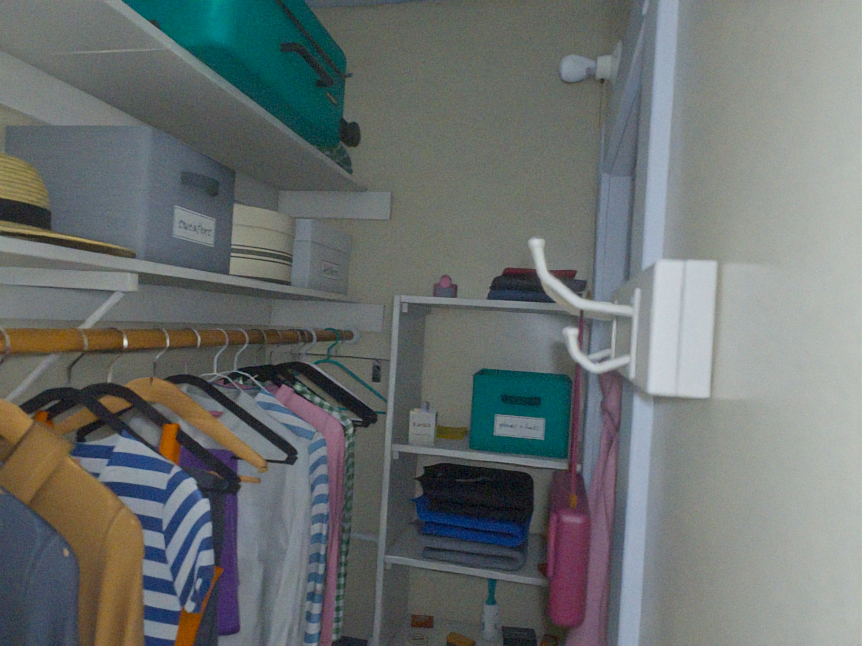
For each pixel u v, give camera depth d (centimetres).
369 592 190.0
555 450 150.0
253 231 131.9
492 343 182.5
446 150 186.5
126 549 63.4
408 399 170.4
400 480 167.0
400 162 189.8
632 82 90.6
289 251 142.6
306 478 109.5
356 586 191.0
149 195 94.3
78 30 90.1
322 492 117.8
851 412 19.9
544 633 177.9
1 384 104.6
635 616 59.9
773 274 28.0
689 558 40.8
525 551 151.3
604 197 142.8
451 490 151.9
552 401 150.3
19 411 68.5
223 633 102.6
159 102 119.6
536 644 170.1
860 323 19.7
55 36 92.7
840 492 20.3
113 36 91.4
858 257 20.1
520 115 181.6
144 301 136.3
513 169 181.9
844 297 20.9
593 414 142.6
